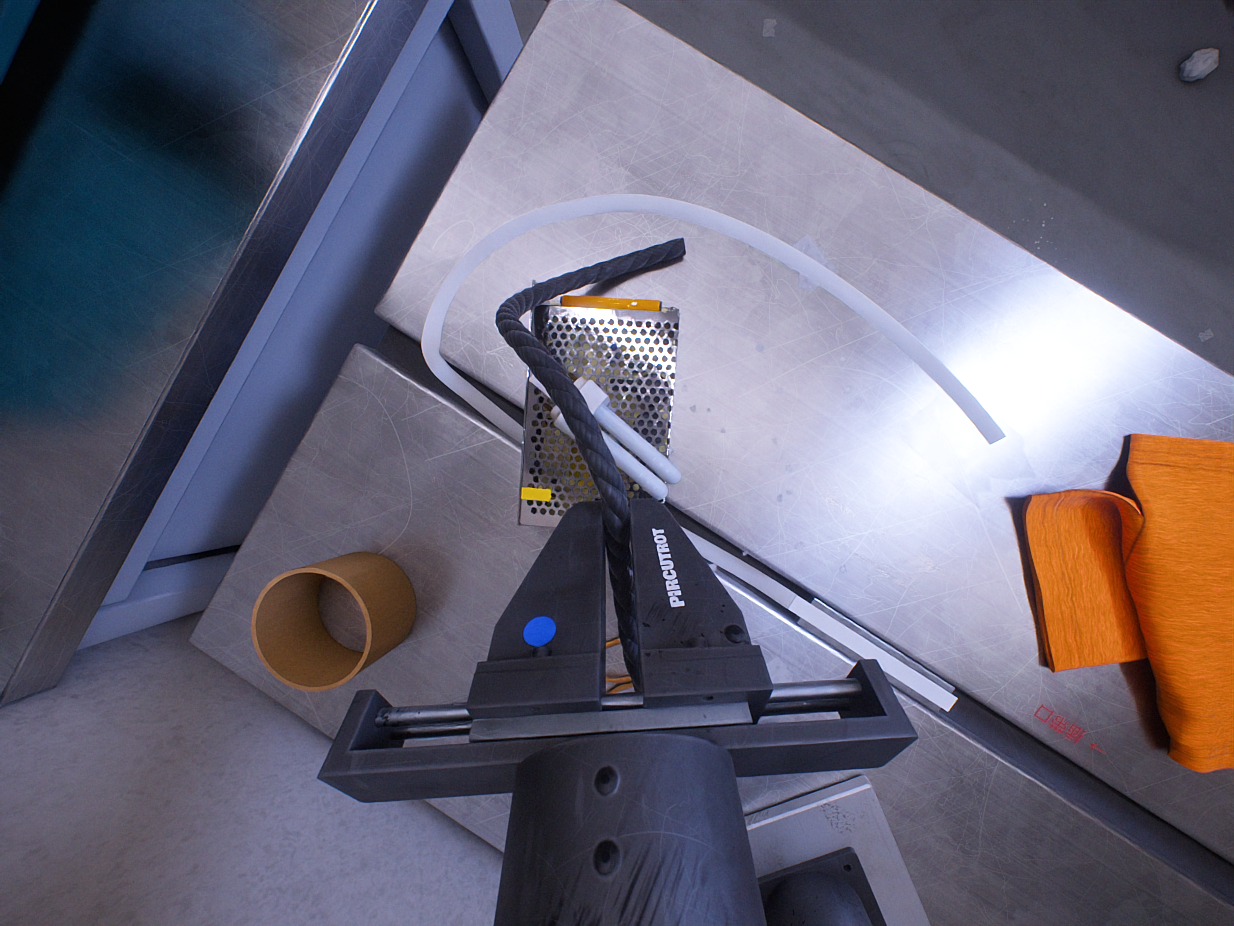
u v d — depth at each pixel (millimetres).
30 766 268
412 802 382
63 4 255
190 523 398
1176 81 936
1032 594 277
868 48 970
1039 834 285
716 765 90
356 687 308
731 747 98
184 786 302
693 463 286
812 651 288
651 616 127
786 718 291
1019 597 278
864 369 276
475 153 284
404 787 105
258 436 410
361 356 296
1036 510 268
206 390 284
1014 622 279
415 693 306
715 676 106
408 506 299
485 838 308
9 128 261
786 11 976
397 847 344
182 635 398
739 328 280
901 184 270
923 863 290
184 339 261
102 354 264
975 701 301
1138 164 949
